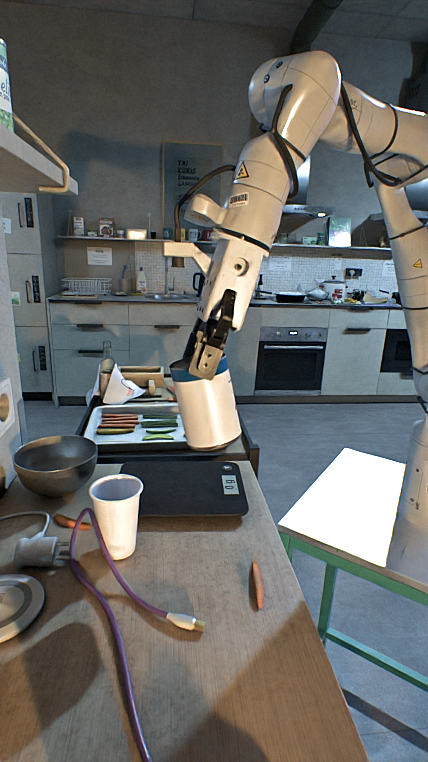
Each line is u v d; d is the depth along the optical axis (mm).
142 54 3288
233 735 362
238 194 475
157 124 3444
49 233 3432
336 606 1599
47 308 3212
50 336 3278
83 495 706
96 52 3251
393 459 2785
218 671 417
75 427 3108
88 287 3457
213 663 425
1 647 434
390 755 1125
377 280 4039
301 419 3409
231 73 3393
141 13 3189
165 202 3613
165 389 1480
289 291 3976
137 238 3553
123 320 3303
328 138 532
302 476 2530
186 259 3784
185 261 3788
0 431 577
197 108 3441
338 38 3402
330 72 438
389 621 1541
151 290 3832
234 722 372
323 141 541
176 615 467
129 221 3643
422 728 1193
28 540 543
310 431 3182
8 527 619
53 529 618
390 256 3982
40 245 3192
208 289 493
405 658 1400
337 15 3124
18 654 427
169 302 3278
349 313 3491
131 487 582
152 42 3271
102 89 3328
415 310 750
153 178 3561
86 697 389
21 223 3132
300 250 3872
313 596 1642
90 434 1055
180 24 3256
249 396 3687
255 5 3035
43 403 3560
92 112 3368
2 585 500
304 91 436
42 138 3384
